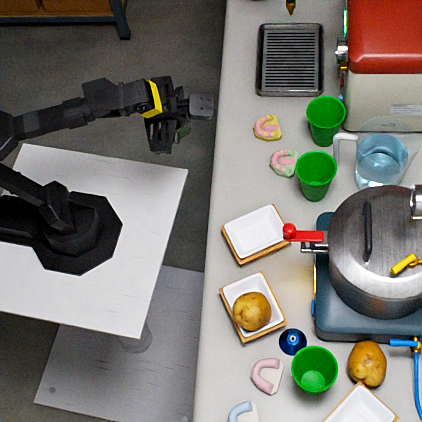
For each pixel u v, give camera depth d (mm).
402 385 1401
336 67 1760
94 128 2826
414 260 1252
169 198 1733
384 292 1266
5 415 2342
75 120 1309
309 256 1541
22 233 1679
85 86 1315
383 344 1441
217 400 1419
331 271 1393
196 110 1362
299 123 1696
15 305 1642
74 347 2413
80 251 1657
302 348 1344
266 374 1421
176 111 1368
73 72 2963
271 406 1405
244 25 1846
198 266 2521
